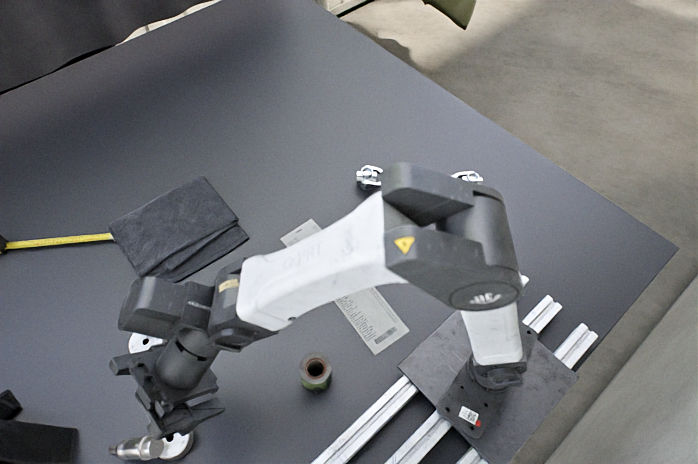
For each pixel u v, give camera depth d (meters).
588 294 0.809
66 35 1.096
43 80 1.094
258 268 0.441
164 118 1.030
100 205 0.897
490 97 2.423
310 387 0.688
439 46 2.655
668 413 0.967
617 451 1.034
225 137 1.002
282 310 0.436
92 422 0.682
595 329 0.773
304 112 1.048
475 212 0.374
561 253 0.854
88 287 0.801
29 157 0.962
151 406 0.511
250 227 0.875
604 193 2.083
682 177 2.142
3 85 1.065
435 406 0.668
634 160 2.196
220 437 0.673
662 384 1.145
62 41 1.097
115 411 0.691
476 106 2.384
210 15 1.248
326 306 0.789
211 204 0.881
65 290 0.798
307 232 0.870
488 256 0.351
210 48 1.170
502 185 0.940
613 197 2.072
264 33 1.207
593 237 0.874
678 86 2.495
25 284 0.803
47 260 0.829
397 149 0.990
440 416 0.665
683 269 1.874
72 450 0.650
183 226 0.853
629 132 2.298
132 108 1.046
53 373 0.720
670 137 2.283
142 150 0.977
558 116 2.353
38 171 0.942
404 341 0.757
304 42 1.189
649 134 2.292
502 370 0.566
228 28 1.217
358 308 0.787
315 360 0.690
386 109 1.057
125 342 0.749
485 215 0.372
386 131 1.019
